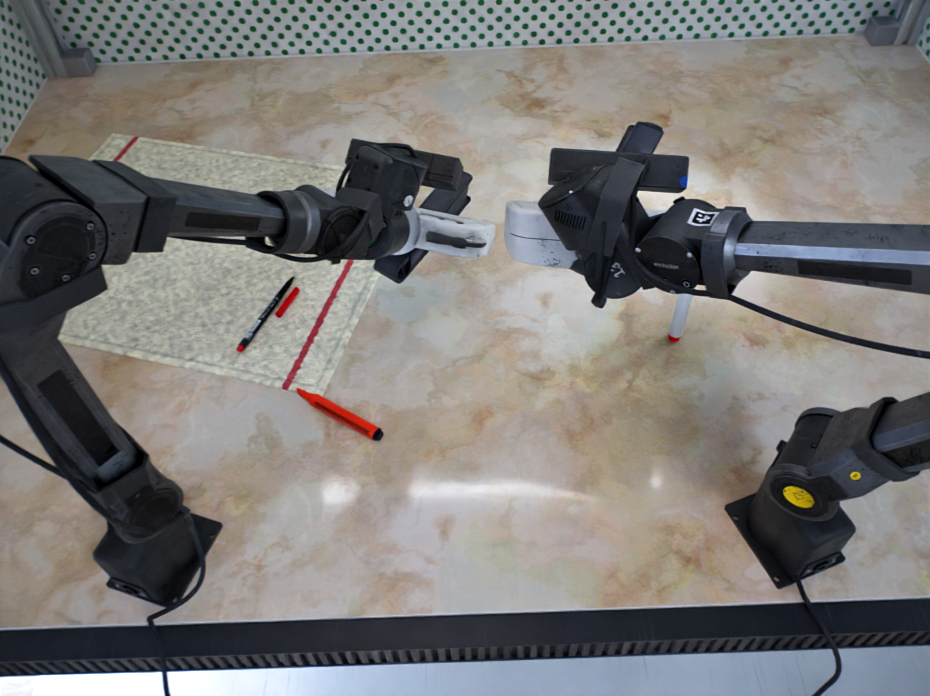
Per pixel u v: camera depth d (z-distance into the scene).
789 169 1.143
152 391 0.914
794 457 0.665
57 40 1.334
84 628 0.739
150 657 0.720
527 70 1.335
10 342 0.498
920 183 1.115
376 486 0.824
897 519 0.783
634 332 0.951
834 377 0.899
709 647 0.747
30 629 0.742
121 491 0.624
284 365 0.929
